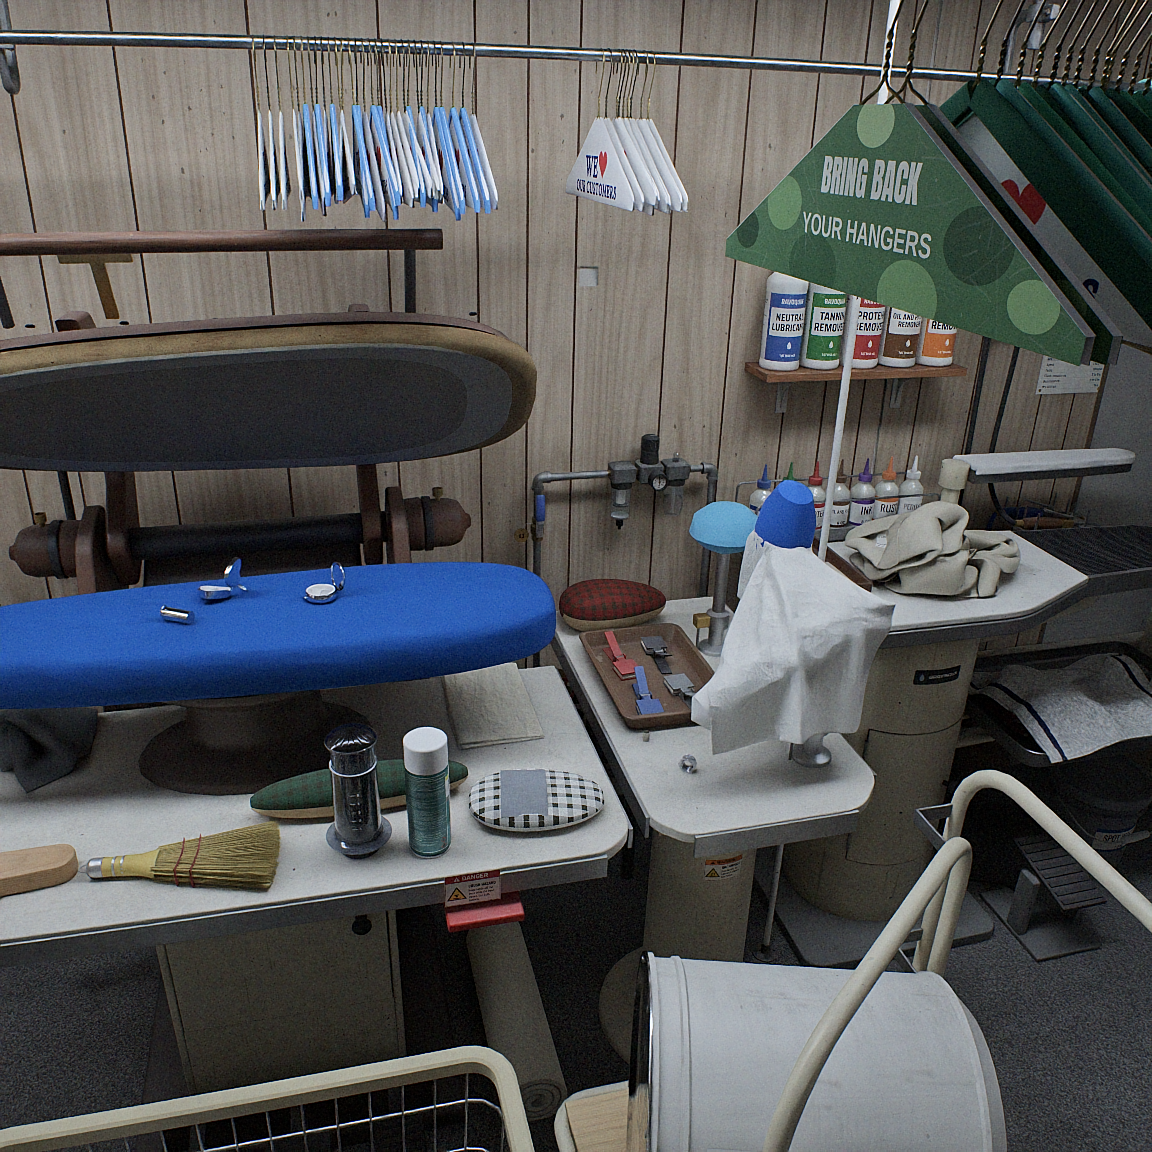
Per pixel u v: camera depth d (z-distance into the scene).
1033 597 1.985
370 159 1.437
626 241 2.034
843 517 2.257
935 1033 1.192
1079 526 2.452
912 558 1.949
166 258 1.829
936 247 0.547
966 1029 1.194
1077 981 2.194
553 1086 1.832
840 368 2.180
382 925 1.716
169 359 1.448
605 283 2.059
